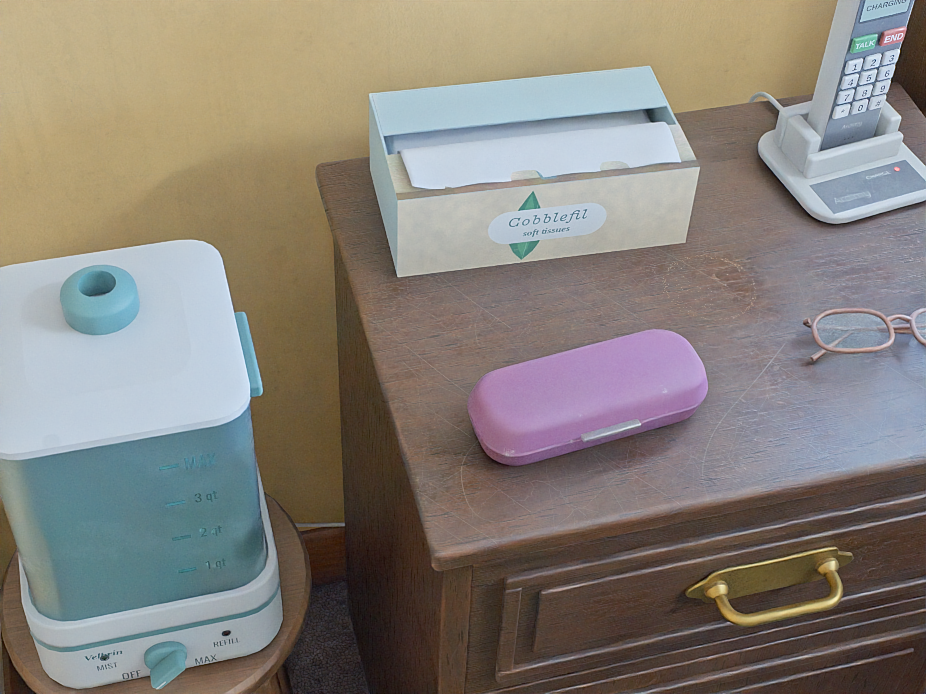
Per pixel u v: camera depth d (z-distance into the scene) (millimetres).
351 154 1206
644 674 1110
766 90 1276
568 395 933
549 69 1196
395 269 1062
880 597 1107
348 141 1195
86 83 1091
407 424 963
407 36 1136
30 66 1068
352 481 1350
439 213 1021
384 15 1117
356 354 1176
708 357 1015
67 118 1109
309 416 1426
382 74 1156
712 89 1258
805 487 946
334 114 1172
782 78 1270
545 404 927
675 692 1129
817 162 1120
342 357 1269
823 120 1115
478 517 914
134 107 1117
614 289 1057
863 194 1120
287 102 1151
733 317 1042
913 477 1007
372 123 1085
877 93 1108
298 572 1142
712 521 980
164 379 904
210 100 1131
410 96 1084
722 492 935
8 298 947
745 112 1204
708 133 1183
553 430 921
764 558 1025
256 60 1116
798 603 1020
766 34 1230
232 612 1034
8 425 877
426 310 1035
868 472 954
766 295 1058
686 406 952
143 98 1114
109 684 1070
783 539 1020
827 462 955
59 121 1109
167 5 1062
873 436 971
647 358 957
